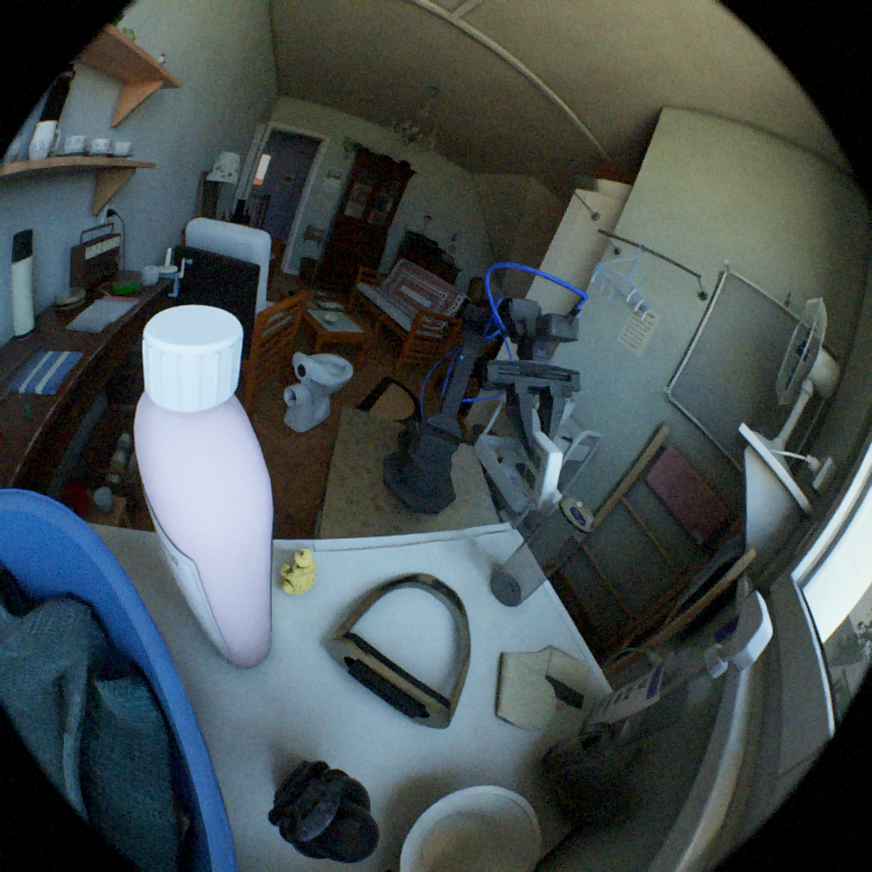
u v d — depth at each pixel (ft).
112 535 0.656
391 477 2.548
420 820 0.370
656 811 0.270
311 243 12.995
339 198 12.119
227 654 0.535
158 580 0.664
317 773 0.322
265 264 3.624
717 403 2.545
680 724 0.645
